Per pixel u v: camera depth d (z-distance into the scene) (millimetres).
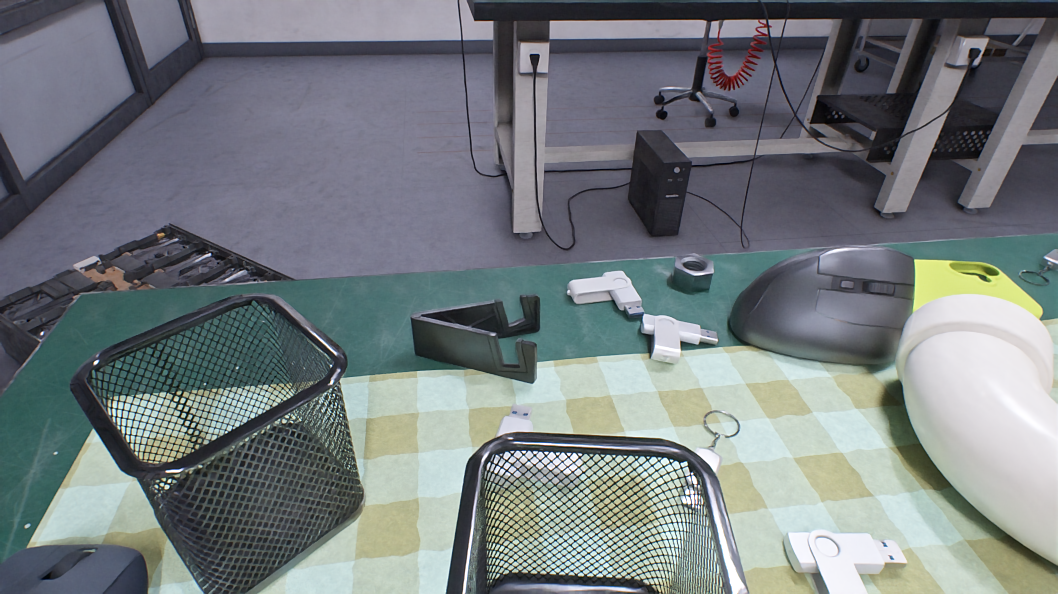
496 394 377
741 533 301
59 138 2453
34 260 1947
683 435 353
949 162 2814
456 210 2301
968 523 309
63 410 363
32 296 1560
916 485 328
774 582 281
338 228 2166
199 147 2750
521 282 487
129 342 262
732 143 2403
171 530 239
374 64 3977
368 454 336
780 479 329
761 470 334
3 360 1557
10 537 294
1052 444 272
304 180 2489
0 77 2139
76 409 364
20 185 2155
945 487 327
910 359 352
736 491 322
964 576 285
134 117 3018
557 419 361
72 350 407
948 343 333
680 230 2213
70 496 310
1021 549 298
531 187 2021
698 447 336
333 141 2848
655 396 379
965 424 298
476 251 2057
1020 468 275
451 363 400
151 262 1675
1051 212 2408
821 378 396
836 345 397
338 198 2361
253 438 332
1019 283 504
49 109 2402
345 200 2348
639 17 1595
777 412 370
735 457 341
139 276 1645
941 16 1718
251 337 423
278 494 313
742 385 389
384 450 339
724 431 357
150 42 3283
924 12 1704
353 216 2242
